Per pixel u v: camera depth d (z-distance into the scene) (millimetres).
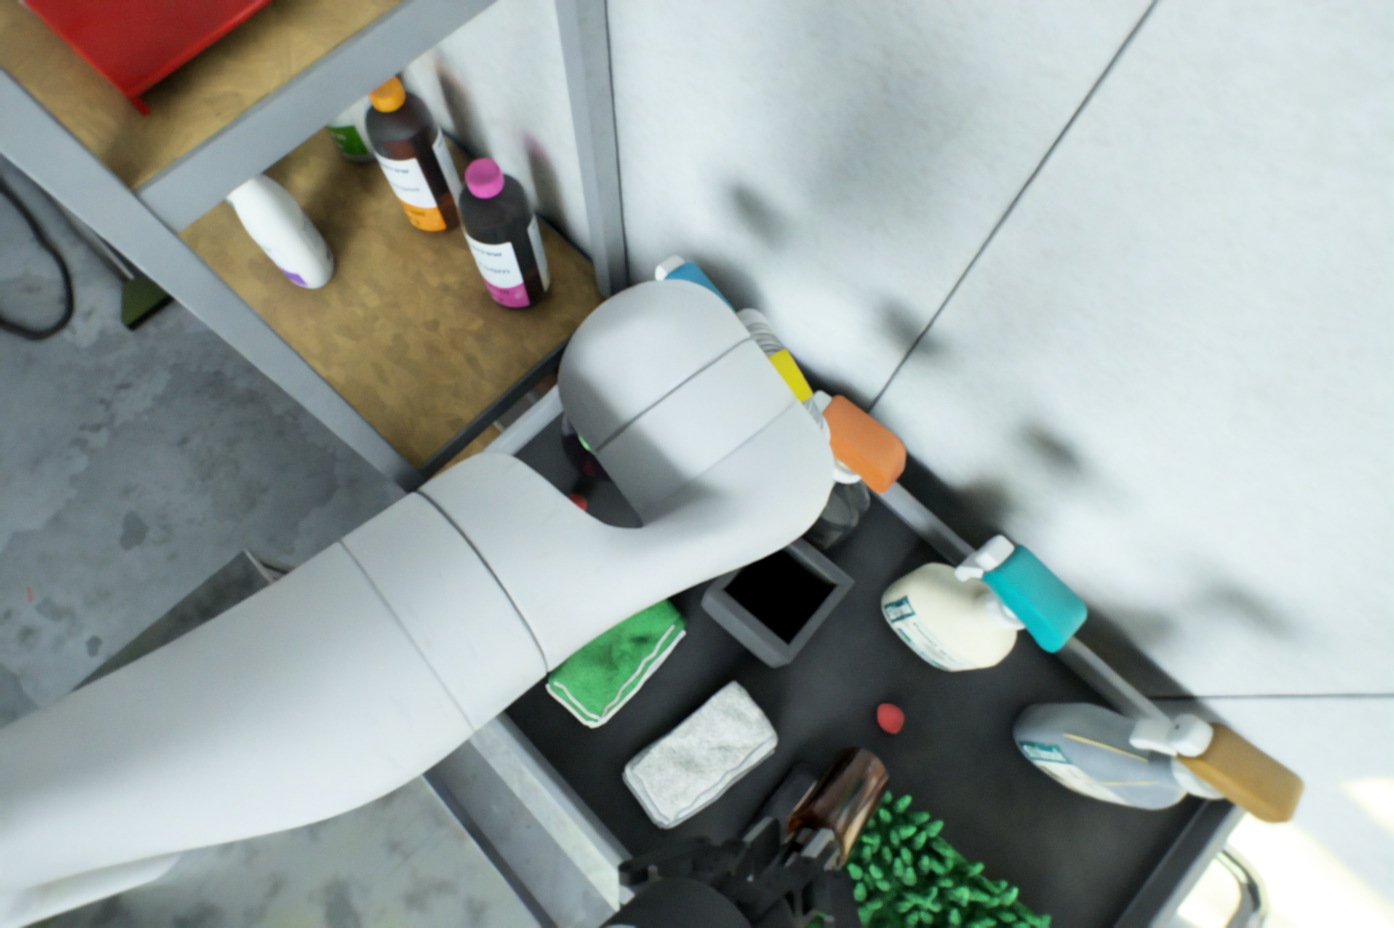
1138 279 427
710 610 710
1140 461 530
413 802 727
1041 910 652
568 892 1400
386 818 723
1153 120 359
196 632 199
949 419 675
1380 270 333
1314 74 301
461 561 204
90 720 176
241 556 810
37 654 1568
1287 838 753
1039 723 649
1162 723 515
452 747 213
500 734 683
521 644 209
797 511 242
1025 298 502
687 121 651
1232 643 597
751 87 558
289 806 187
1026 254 475
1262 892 644
